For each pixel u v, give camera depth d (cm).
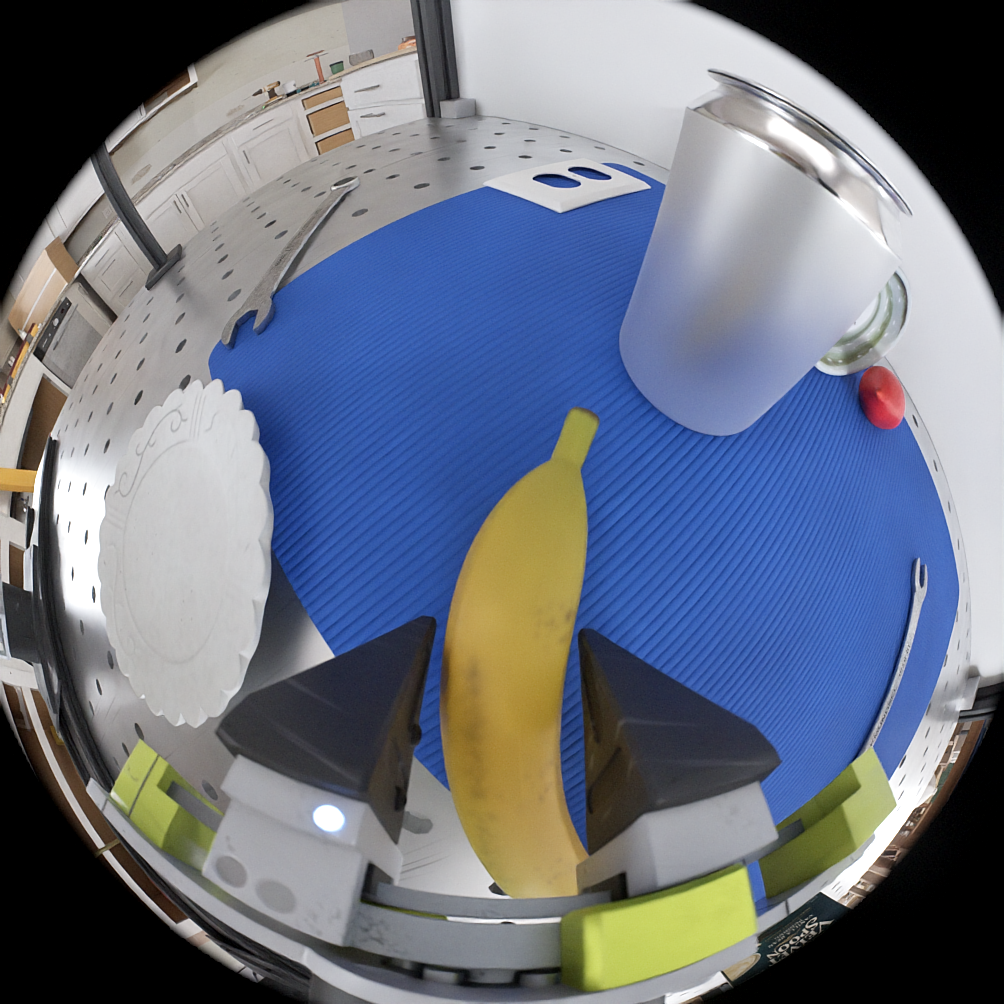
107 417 14.8
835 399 12.6
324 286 15.0
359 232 16.9
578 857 6.2
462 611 7.9
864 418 12.3
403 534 11.4
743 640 10.0
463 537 11.3
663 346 9.3
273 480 12.1
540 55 12.5
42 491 11.9
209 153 60.2
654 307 8.7
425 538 11.3
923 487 11.0
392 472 12.0
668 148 18.0
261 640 10.7
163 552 10.5
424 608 10.7
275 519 11.6
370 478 11.9
